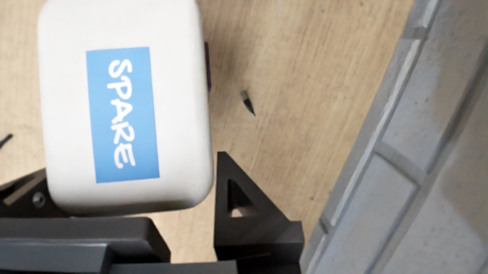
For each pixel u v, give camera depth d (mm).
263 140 266
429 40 242
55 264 74
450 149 208
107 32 106
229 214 118
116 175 108
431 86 232
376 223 261
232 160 127
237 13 221
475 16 199
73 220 80
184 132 111
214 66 234
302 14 228
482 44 191
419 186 228
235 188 124
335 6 229
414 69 255
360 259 270
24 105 221
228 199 118
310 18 230
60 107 104
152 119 109
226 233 102
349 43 243
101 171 107
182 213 284
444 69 222
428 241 204
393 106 279
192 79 111
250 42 231
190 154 112
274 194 292
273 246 101
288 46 236
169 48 109
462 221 182
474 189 179
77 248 77
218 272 77
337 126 273
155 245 83
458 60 210
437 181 209
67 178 105
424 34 255
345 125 273
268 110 256
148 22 108
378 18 238
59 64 104
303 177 289
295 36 234
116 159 107
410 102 252
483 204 170
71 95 105
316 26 233
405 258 220
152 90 109
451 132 210
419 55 257
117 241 76
